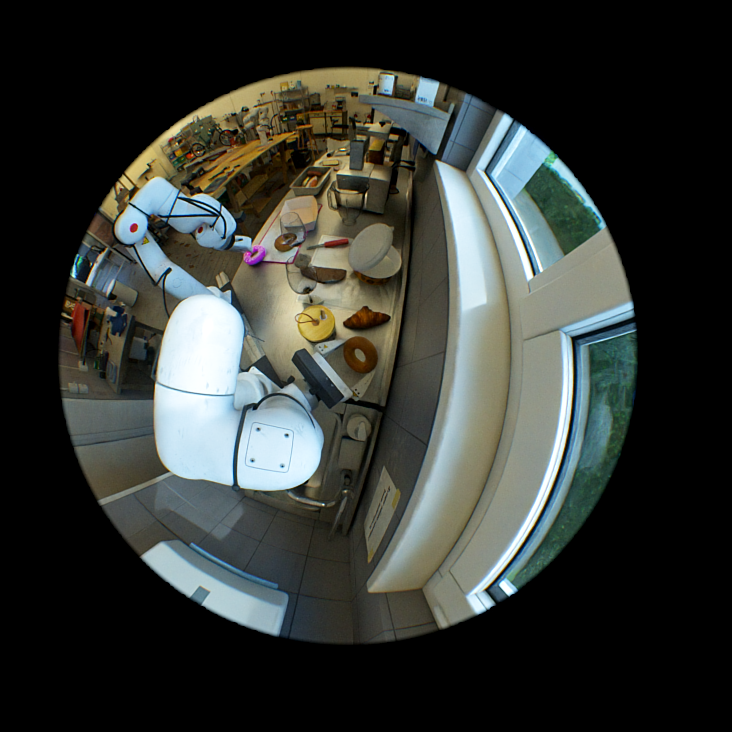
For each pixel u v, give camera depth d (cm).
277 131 224.7
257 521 40.1
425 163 44.0
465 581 6.8
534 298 13.6
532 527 6.3
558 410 8.8
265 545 30.7
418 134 23.7
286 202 63.4
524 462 10.7
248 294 60.9
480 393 18.6
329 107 158.3
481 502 15.2
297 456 12.1
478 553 8.8
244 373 44.2
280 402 19.0
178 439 8.4
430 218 40.7
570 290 8.0
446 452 17.5
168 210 17.1
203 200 21.9
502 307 20.7
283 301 60.4
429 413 26.2
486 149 15.8
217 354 11.4
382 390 52.3
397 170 74.8
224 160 112.6
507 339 19.9
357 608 12.4
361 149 39.5
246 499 49.5
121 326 59.6
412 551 14.8
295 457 12.0
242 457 10.1
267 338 58.2
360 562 25.5
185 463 8.4
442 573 11.8
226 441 10.1
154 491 25.7
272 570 22.1
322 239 65.2
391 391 53.3
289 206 66.1
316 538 40.3
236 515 38.7
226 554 21.1
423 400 29.8
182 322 9.6
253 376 44.1
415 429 29.5
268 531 37.3
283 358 57.2
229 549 23.4
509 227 18.3
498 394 18.6
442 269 31.0
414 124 20.4
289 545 33.9
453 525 15.5
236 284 61.6
